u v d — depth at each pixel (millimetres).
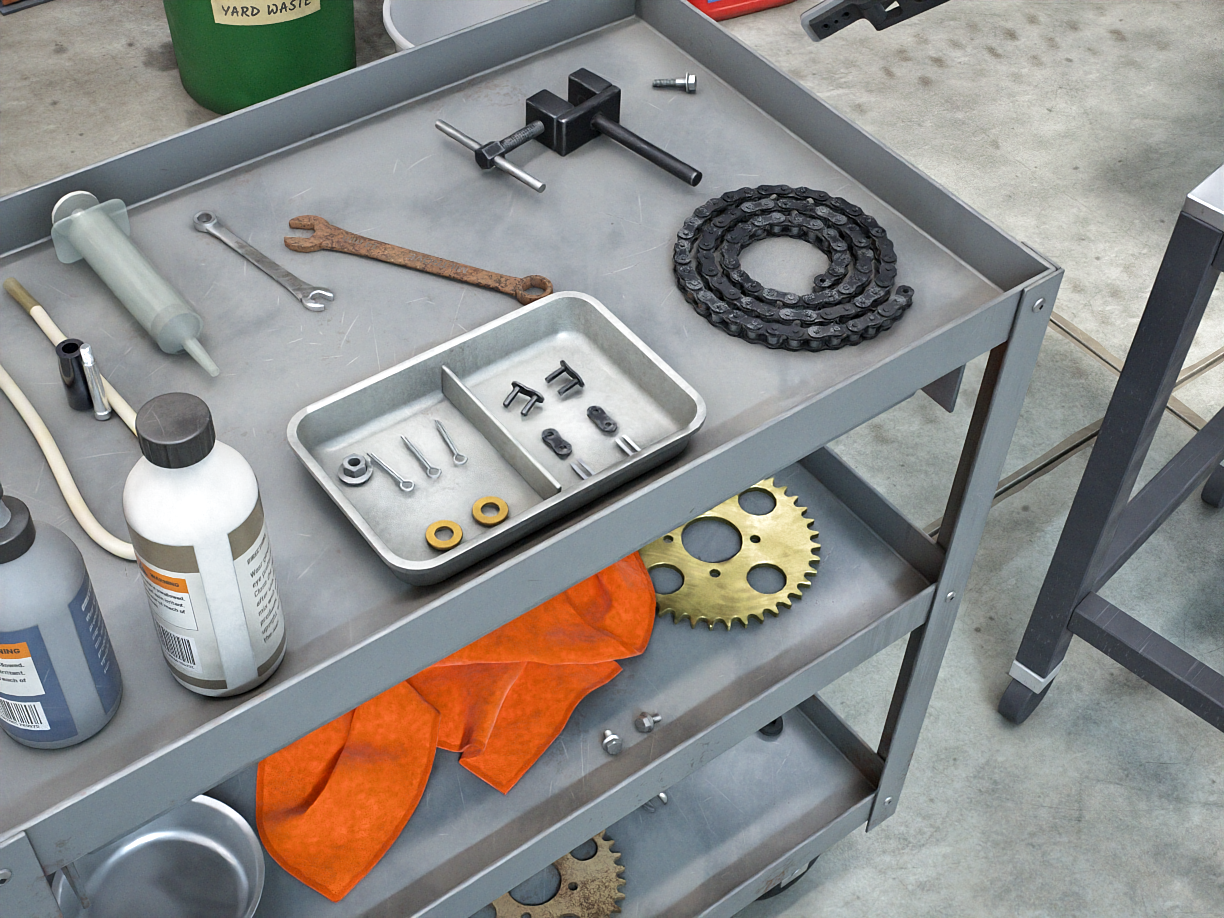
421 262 1022
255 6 2217
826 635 1204
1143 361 1319
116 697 784
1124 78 2525
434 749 1113
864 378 922
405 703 1125
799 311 994
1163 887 1573
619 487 907
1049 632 1579
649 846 1404
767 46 2549
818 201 1071
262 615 771
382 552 830
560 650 1160
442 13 2268
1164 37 2609
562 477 909
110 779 722
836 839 1410
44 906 744
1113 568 1591
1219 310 2158
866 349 991
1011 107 2460
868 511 1268
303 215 1050
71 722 762
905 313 1015
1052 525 1887
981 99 2471
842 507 1291
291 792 1094
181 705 798
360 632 832
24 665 722
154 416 694
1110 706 1716
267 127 1087
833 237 1044
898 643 1762
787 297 1002
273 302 1001
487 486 902
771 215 1057
